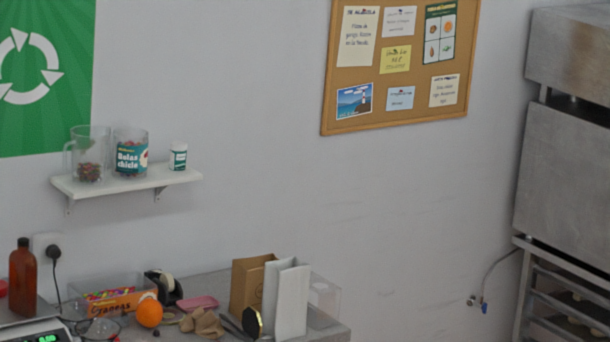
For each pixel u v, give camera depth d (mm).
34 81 3473
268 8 3871
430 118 4412
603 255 4425
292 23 3944
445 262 4712
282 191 4130
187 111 3809
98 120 3634
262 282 3708
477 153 4633
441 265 4704
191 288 3913
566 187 4526
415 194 4505
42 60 3467
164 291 3762
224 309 3789
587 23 4353
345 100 4156
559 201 4562
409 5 4199
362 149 4285
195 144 3864
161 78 3718
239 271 3708
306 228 4243
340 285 4421
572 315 4713
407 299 4649
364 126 4238
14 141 3492
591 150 4409
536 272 4821
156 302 3605
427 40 4294
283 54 3960
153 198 3833
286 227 4189
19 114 3476
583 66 4389
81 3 3485
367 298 4522
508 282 4969
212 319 3613
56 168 3600
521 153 4780
